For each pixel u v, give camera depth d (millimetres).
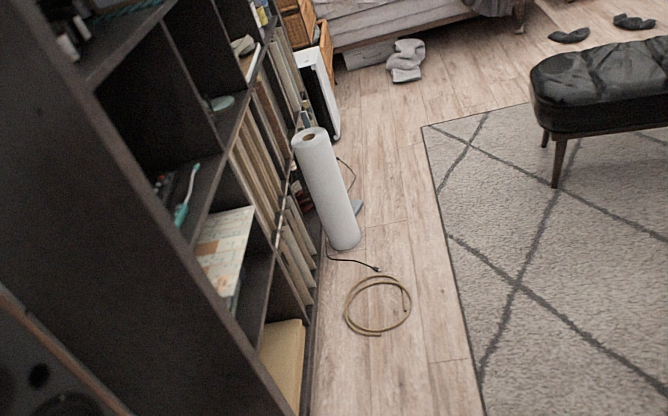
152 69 1092
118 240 882
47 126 739
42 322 1038
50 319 1031
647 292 1437
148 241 882
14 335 656
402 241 1902
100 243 889
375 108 2809
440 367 1445
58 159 776
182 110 1153
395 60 3001
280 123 1848
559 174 1846
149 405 1237
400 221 1996
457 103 2594
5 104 719
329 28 3038
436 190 2078
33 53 669
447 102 2632
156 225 857
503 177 2017
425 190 2105
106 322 1032
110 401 799
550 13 3137
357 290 1758
